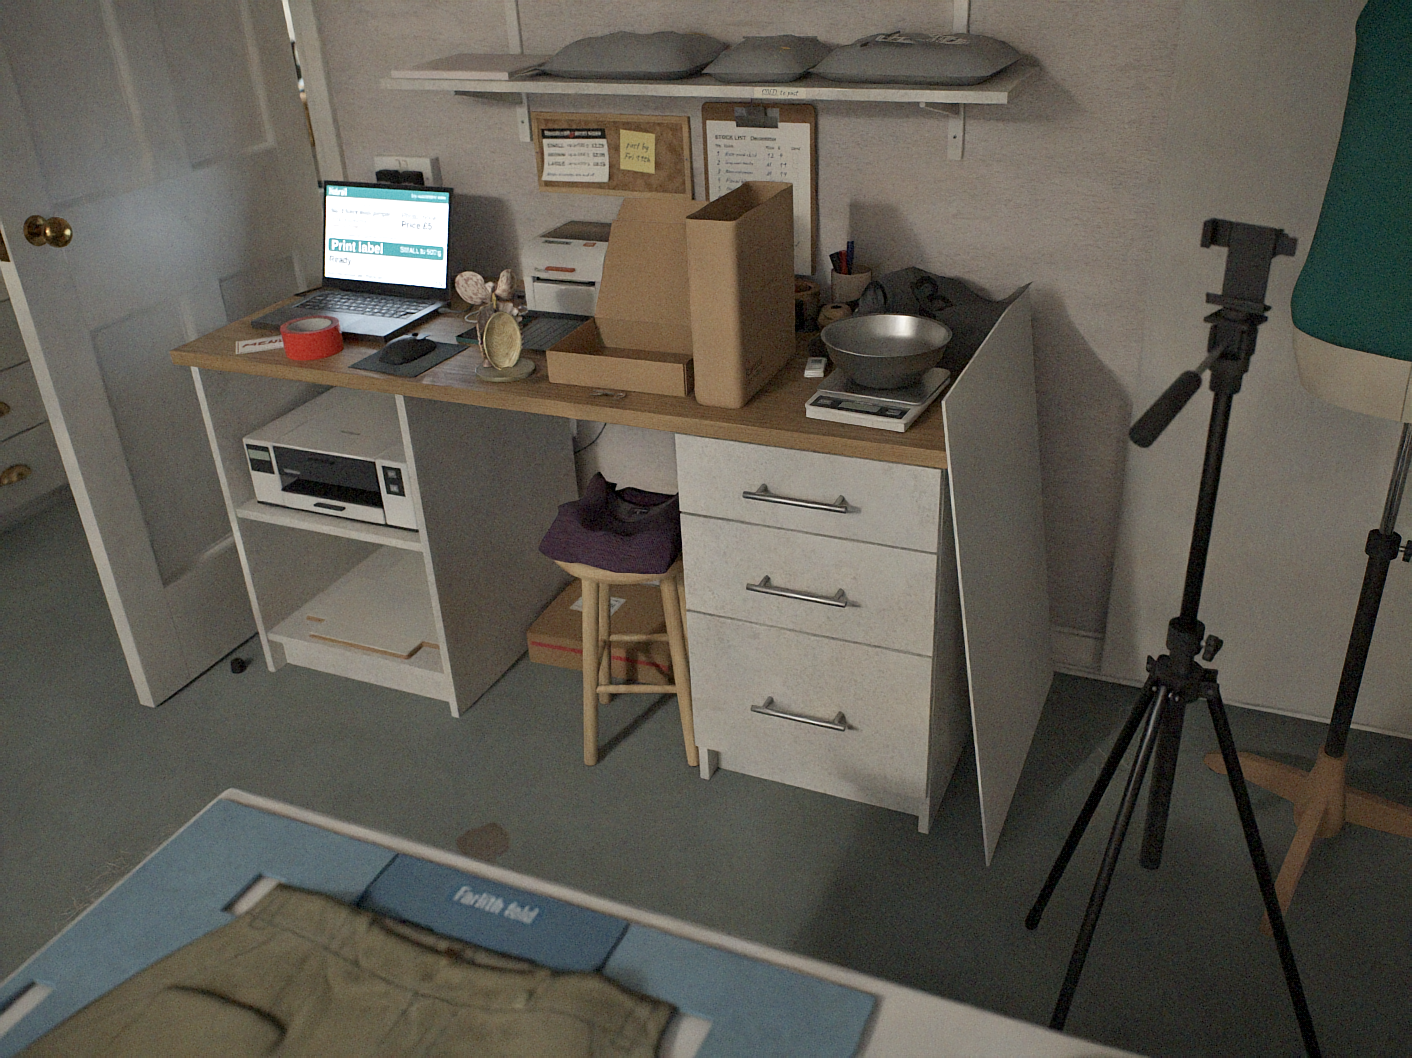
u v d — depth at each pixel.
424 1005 0.961
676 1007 0.956
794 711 2.164
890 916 2.028
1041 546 2.428
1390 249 1.585
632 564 2.121
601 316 2.244
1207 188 2.017
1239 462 2.193
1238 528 2.248
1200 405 2.179
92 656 2.830
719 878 2.121
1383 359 1.636
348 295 2.577
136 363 2.463
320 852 1.128
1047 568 2.536
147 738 2.547
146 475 2.528
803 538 1.994
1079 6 2.048
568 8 2.407
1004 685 2.174
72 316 2.299
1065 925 1.994
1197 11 1.910
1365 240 1.606
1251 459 2.183
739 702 2.206
